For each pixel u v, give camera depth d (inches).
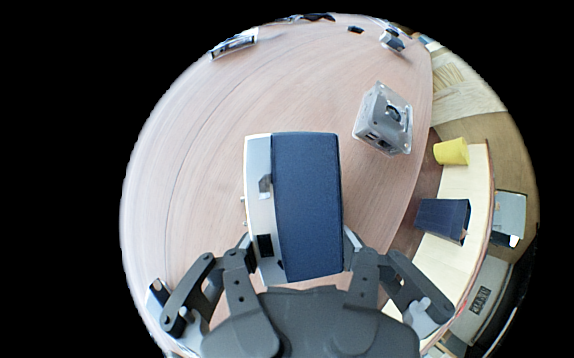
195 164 3.53
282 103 4.29
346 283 7.10
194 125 2.87
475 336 79.00
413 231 68.49
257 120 4.16
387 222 7.21
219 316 4.95
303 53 3.38
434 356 126.22
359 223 6.62
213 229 4.44
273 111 4.28
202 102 2.54
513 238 83.76
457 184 58.72
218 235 4.57
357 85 5.05
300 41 2.73
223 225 4.60
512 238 86.93
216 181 4.15
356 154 5.91
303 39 2.66
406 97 6.22
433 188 69.91
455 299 38.39
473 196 46.38
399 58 5.09
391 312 67.21
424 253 67.84
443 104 36.70
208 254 2.28
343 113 5.27
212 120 3.28
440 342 107.41
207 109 2.90
